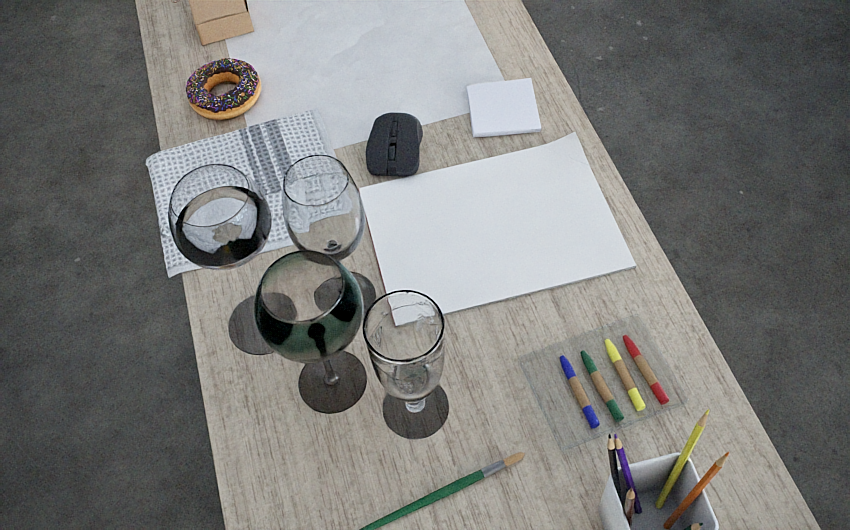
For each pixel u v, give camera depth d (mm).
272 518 870
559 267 1013
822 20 2588
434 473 887
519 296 999
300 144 1131
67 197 2364
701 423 737
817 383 1937
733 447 885
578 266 1012
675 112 2414
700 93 2449
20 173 2423
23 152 2468
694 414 907
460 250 1034
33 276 2222
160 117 1194
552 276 1006
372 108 1180
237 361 973
